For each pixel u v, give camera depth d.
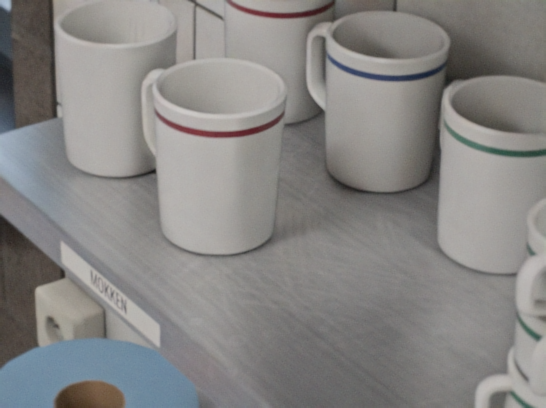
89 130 0.969
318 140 1.041
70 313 1.595
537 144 0.852
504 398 0.797
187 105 0.927
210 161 0.872
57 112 1.565
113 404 1.324
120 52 0.935
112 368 1.336
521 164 0.858
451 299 0.877
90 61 0.941
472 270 0.905
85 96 0.956
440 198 0.911
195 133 0.864
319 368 0.816
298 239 0.929
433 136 0.979
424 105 0.953
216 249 0.905
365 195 0.978
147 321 0.868
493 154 0.858
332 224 0.945
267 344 0.833
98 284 0.906
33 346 1.804
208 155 0.870
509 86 0.915
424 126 0.963
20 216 0.971
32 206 0.954
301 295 0.876
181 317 0.853
